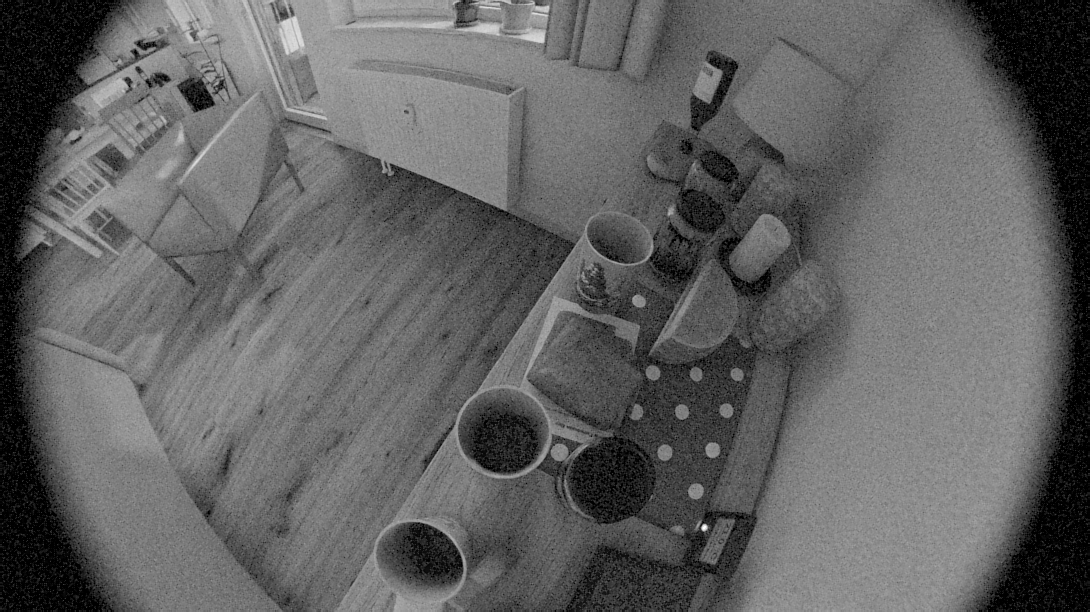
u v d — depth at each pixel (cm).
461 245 149.2
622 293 43.3
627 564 27.5
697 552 31.5
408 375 121.1
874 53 36.7
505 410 35.8
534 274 145.5
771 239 43.4
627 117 93.2
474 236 152.0
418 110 115.0
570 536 34.4
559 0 54.7
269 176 123.4
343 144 178.8
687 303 39.9
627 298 49.5
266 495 90.1
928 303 21.1
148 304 115.4
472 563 31.9
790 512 30.2
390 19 97.9
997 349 11.9
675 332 37.8
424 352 125.8
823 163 43.2
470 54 96.1
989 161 14.6
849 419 28.6
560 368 41.6
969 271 16.2
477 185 137.7
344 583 81.1
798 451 35.9
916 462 16.2
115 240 133.4
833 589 16.9
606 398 41.1
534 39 81.9
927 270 22.2
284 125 196.7
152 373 99.1
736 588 29.4
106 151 155.1
